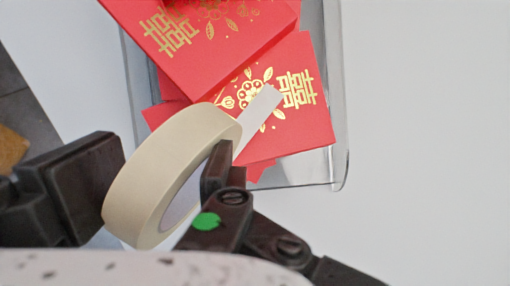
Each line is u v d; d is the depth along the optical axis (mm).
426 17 347
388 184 361
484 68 364
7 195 60
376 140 353
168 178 82
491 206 384
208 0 171
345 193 354
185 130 88
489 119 372
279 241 59
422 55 351
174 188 88
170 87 215
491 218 386
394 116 353
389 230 367
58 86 299
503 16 361
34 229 65
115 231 92
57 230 72
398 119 354
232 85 187
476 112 368
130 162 81
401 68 349
